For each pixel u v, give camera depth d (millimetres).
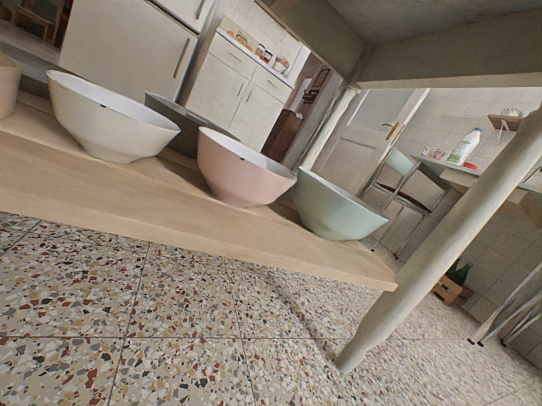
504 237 1454
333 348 525
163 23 1298
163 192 270
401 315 417
